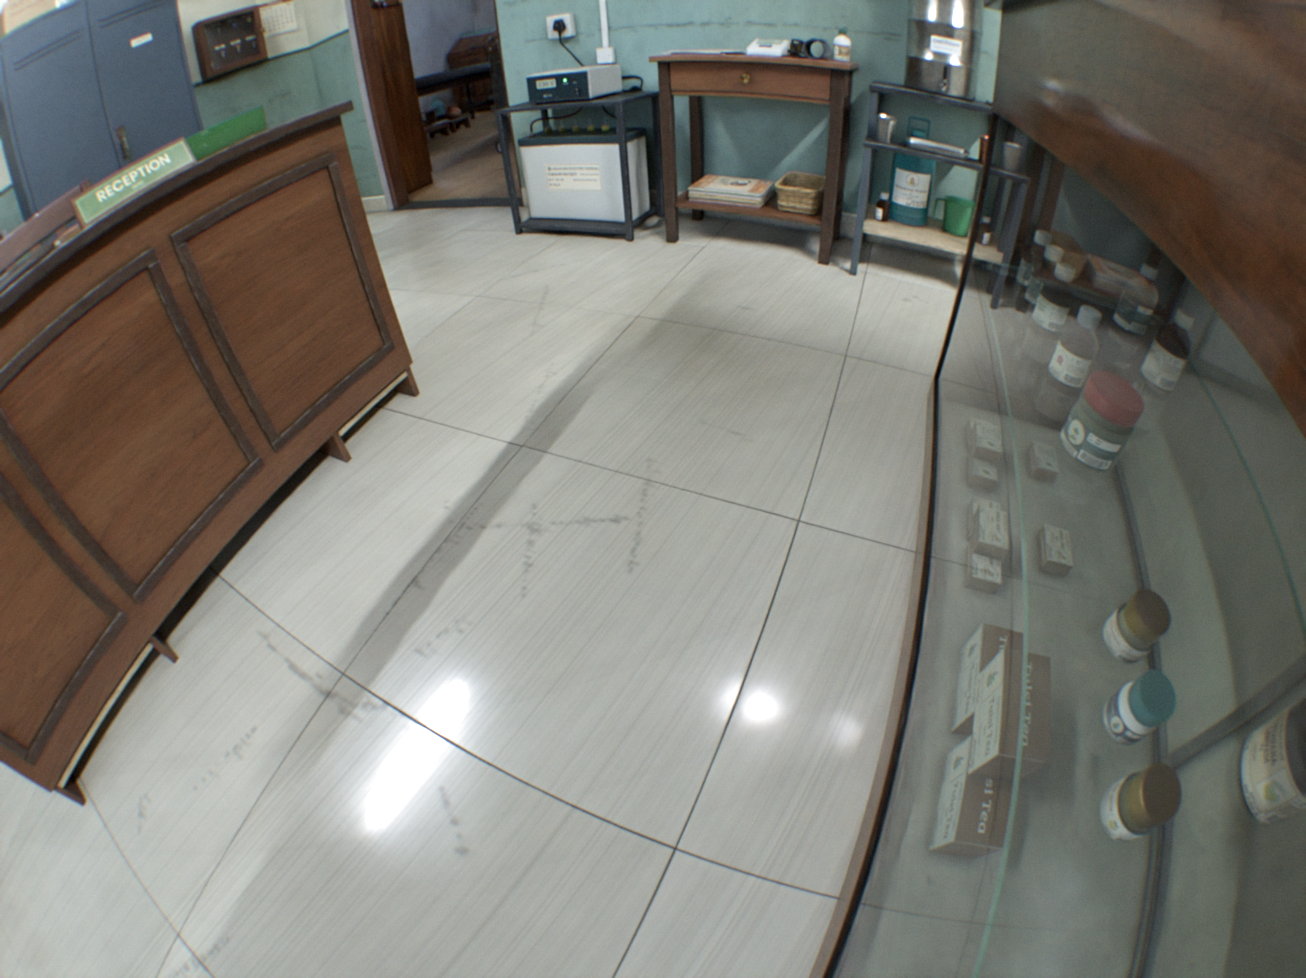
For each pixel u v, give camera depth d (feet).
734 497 3.387
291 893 1.681
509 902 1.794
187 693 2.393
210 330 2.411
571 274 5.923
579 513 3.356
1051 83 1.159
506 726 2.398
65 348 1.547
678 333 4.827
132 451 2.082
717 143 6.356
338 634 2.761
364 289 3.461
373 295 3.530
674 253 6.214
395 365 3.980
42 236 2.058
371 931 1.622
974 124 4.819
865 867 1.488
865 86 5.088
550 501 3.440
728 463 3.605
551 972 1.572
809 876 1.829
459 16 20.149
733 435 3.801
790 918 1.706
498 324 5.177
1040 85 1.280
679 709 2.442
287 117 7.264
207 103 5.615
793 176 6.079
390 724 2.385
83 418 1.740
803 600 2.832
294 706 2.418
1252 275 0.366
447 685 2.552
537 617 2.838
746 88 4.777
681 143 6.534
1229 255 0.415
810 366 4.378
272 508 3.514
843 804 2.045
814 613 2.770
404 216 8.712
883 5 4.272
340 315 3.330
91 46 2.551
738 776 2.189
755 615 2.787
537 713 2.447
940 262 6.037
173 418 2.310
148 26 3.195
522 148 6.366
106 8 2.385
